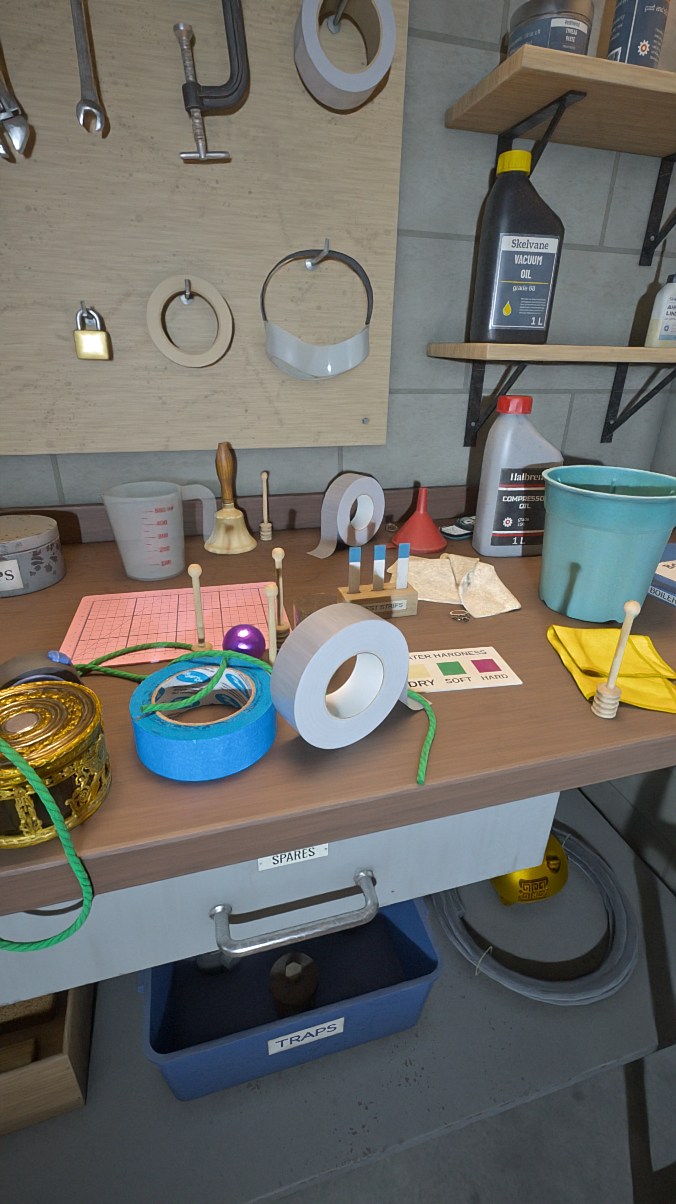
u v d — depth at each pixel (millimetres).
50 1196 691
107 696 491
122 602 661
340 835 397
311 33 625
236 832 367
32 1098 730
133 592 688
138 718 403
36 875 335
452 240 843
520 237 746
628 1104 947
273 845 382
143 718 403
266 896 440
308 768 413
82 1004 828
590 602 633
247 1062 766
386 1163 872
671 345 873
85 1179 706
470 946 949
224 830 363
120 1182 704
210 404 825
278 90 694
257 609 652
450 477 1011
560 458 789
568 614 654
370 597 626
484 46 752
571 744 445
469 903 1068
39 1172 711
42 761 324
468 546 884
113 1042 844
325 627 393
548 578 667
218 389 820
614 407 1041
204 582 729
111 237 709
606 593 622
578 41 654
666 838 1186
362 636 402
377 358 865
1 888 332
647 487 673
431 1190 845
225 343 756
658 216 912
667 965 968
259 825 370
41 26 613
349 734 434
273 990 847
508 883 1024
